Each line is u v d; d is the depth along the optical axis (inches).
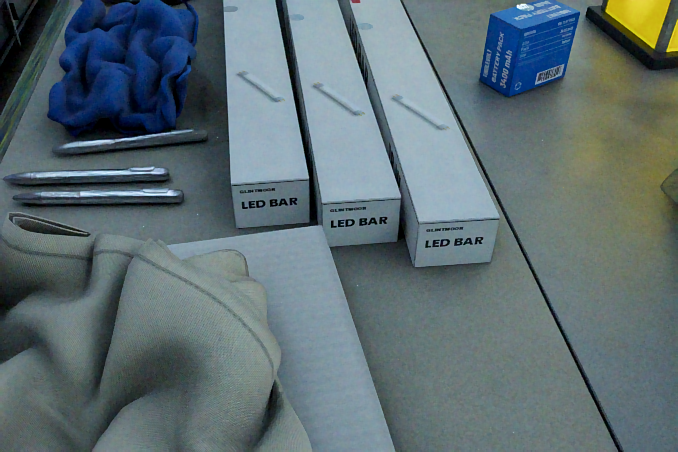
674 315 18.71
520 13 27.11
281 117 23.05
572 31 27.78
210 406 11.78
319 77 25.27
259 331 12.97
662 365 17.38
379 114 24.43
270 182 20.29
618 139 25.56
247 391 12.05
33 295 14.23
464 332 18.13
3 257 13.92
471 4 35.33
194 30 30.43
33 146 24.64
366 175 20.54
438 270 19.96
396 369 17.16
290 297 16.87
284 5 32.41
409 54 26.84
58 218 21.54
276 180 20.31
